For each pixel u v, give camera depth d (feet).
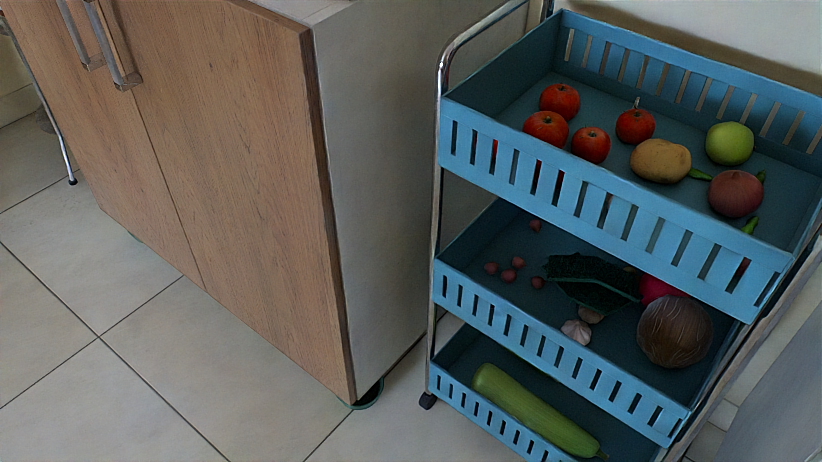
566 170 2.306
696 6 2.860
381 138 2.872
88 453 4.228
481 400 3.776
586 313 3.314
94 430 4.343
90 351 4.792
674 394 3.064
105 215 5.824
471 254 3.612
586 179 2.269
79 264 5.405
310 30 2.215
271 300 3.878
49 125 5.946
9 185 6.117
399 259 3.610
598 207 2.314
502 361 4.333
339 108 2.526
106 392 4.549
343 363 3.697
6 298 5.147
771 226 2.490
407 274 3.794
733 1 2.747
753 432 3.011
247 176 3.081
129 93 3.454
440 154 2.722
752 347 2.270
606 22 3.190
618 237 2.334
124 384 4.594
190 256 4.446
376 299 3.615
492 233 3.729
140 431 4.339
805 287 3.315
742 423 3.534
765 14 2.693
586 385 3.000
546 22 2.960
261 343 4.843
